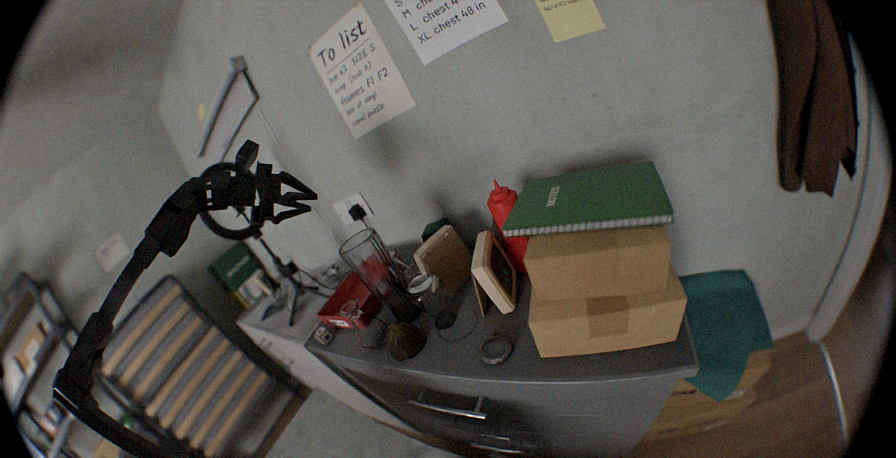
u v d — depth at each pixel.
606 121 0.410
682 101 0.312
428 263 0.506
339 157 0.702
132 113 0.735
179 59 0.647
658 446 0.497
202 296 1.214
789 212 0.254
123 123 0.714
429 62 0.464
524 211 0.338
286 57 0.542
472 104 0.494
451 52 0.438
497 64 0.425
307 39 0.495
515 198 0.419
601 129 0.424
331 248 0.995
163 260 1.019
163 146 1.030
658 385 0.235
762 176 0.275
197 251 1.234
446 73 0.470
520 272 0.492
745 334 0.307
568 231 0.274
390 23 0.428
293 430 0.444
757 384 0.368
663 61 0.288
